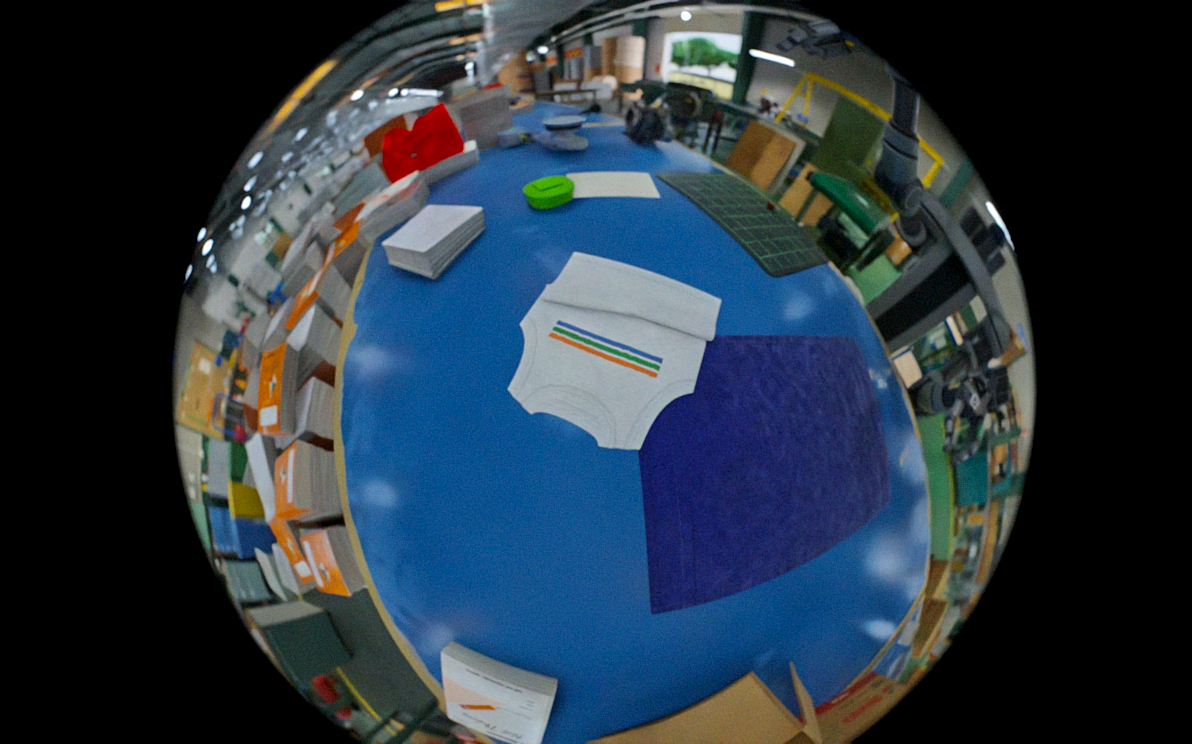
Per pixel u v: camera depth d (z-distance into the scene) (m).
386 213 0.441
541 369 0.321
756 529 0.249
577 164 0.553
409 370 0.325
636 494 0.272
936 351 0.816
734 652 0.180
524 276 0.380
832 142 0.831
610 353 0.328
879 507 0.231
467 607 0.211
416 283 0.390
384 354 0.336
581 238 0.412
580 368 0.321
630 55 3.013
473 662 0.156
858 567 0.198
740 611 0.209
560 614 0.217
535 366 0.322
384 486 0.261
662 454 0.285
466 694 0.116
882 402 0.304
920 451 0.256
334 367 0.449
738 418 0.299
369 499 0.251
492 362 0.327
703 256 0.401
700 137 2.190
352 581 0.236
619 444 0.290
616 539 0.254
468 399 0.309
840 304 0.385
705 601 0.218
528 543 0.250
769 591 0.215
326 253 0.490
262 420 0.189
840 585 0.194
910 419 0.287
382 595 0.192
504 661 0.179
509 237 0.421
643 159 0.575
